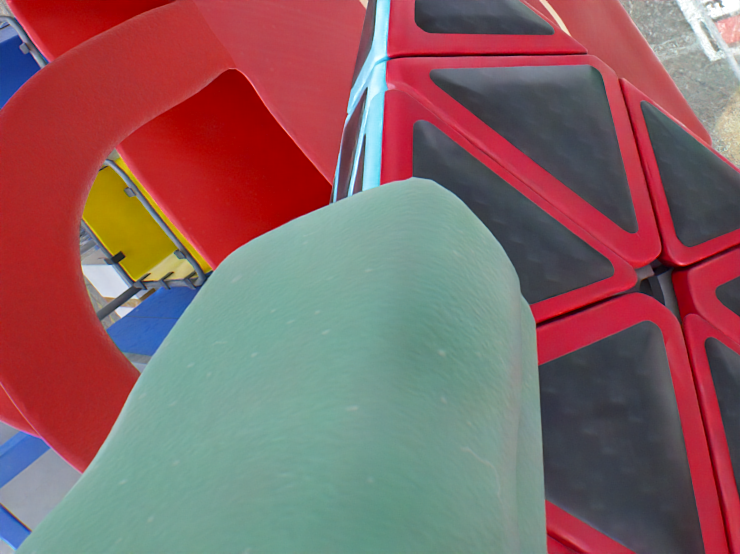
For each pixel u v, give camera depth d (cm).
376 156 6.6
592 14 34.0
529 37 9.2
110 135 17.7
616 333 6.3
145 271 188.4
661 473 5.3
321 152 21.9
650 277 7.7
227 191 29.8
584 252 6.9
